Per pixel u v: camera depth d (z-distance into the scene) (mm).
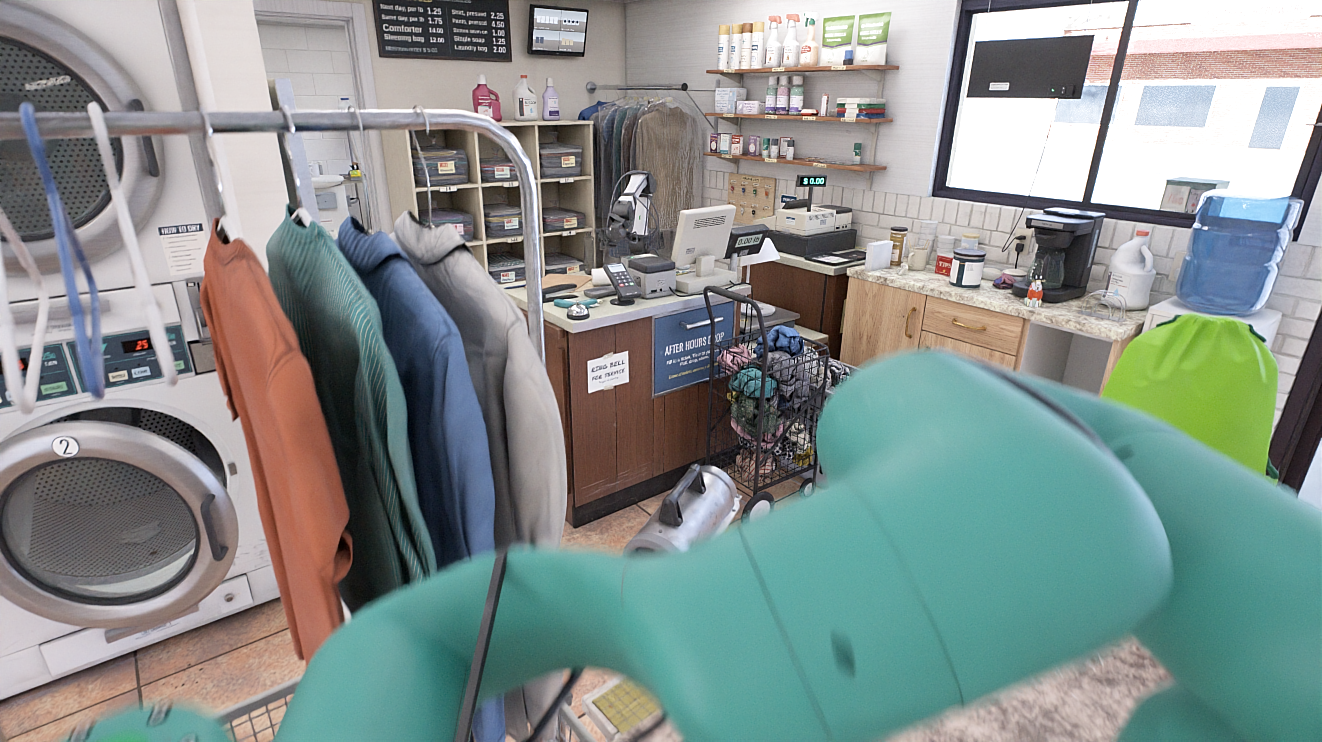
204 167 1922
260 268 686
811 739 208
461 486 735
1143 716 319
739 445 3136
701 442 3156
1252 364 1277
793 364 2695
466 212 4408
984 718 914
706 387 3067
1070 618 203
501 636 306
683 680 211
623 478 2920
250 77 1681
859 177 3710
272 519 997
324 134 6974
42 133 622
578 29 4602
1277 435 2573
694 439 3121
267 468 851
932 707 211
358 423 718
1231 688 240
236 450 2196
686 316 2861
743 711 206
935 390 263
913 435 250
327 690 265
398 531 714
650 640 223
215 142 1793
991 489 213
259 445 856
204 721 255
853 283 3299
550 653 310
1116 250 2839
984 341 2849
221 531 1934
